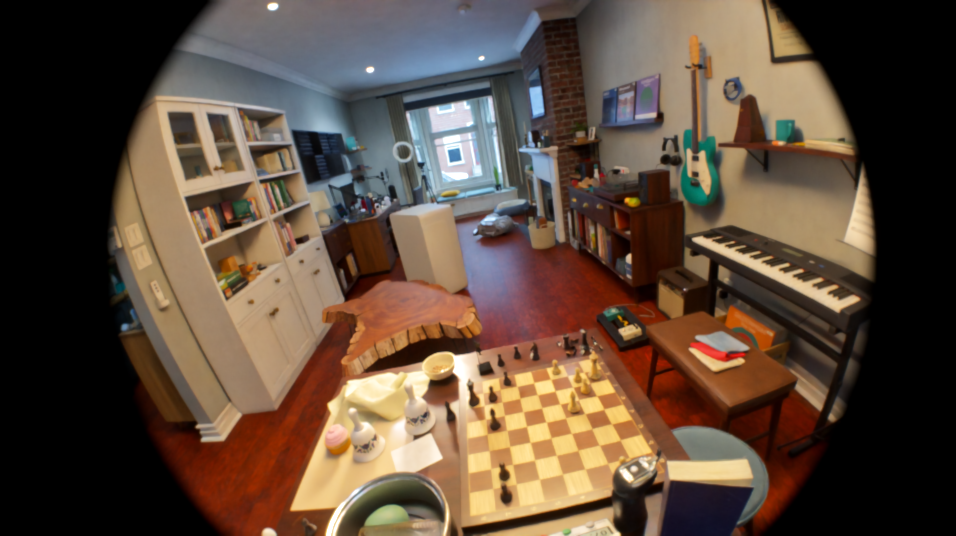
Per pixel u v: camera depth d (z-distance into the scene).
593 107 3.471
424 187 6.354
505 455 0.670
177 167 1.554
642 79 2.422
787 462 1.147
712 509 0.402
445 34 3.573
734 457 0.838
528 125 6.208
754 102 1.378
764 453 1.228
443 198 6.688
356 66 4.081
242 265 2.275
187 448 1.762
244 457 1.690
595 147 3.655
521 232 5.001
